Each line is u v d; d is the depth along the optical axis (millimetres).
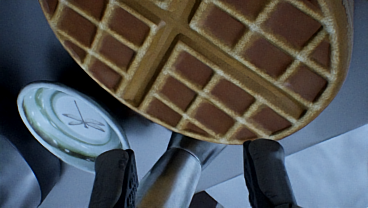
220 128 376
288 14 294
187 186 408
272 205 195
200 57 339
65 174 594
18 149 530
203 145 426
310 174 666
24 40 473
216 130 379
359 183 641
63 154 522
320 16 285
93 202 201
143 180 407
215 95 357
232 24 315
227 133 374
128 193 207
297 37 302
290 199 195
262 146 215
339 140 611
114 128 455
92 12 355
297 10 291
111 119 452
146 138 491
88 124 496
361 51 339
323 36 292
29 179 542
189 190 409
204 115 375
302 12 290
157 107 390
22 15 452
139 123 481
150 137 487
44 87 460
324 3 279
